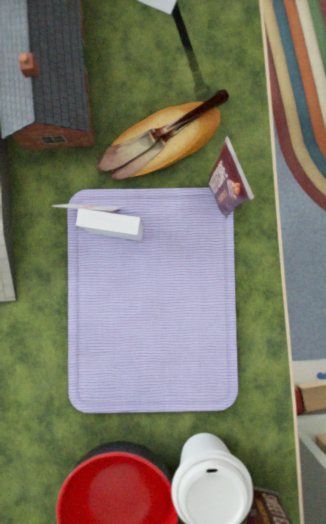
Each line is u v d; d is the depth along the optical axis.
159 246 0.529
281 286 0.531
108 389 0.522
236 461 0.438
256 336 0.529
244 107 0.539
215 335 0.525
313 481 0.663
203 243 0.529
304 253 1.385
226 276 0.527
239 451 0.524
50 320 0.529
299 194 1.391
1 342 0.528
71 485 0.482
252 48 0.542
